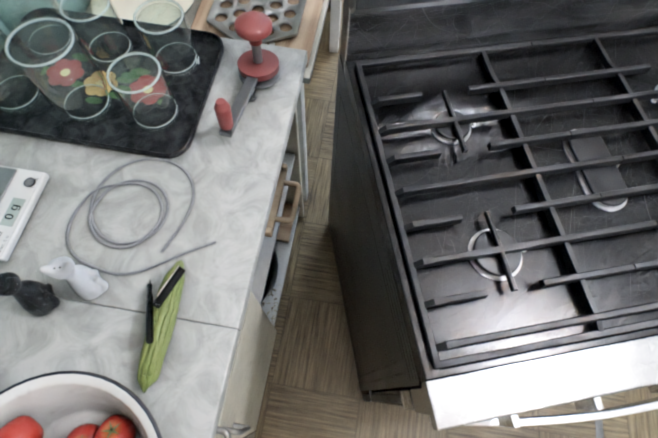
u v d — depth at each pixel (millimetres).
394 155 671
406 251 620
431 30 745
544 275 631
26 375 598
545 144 726
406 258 617
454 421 536
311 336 1457
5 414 521
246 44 861
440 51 792
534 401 549
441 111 746
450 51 781
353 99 757
